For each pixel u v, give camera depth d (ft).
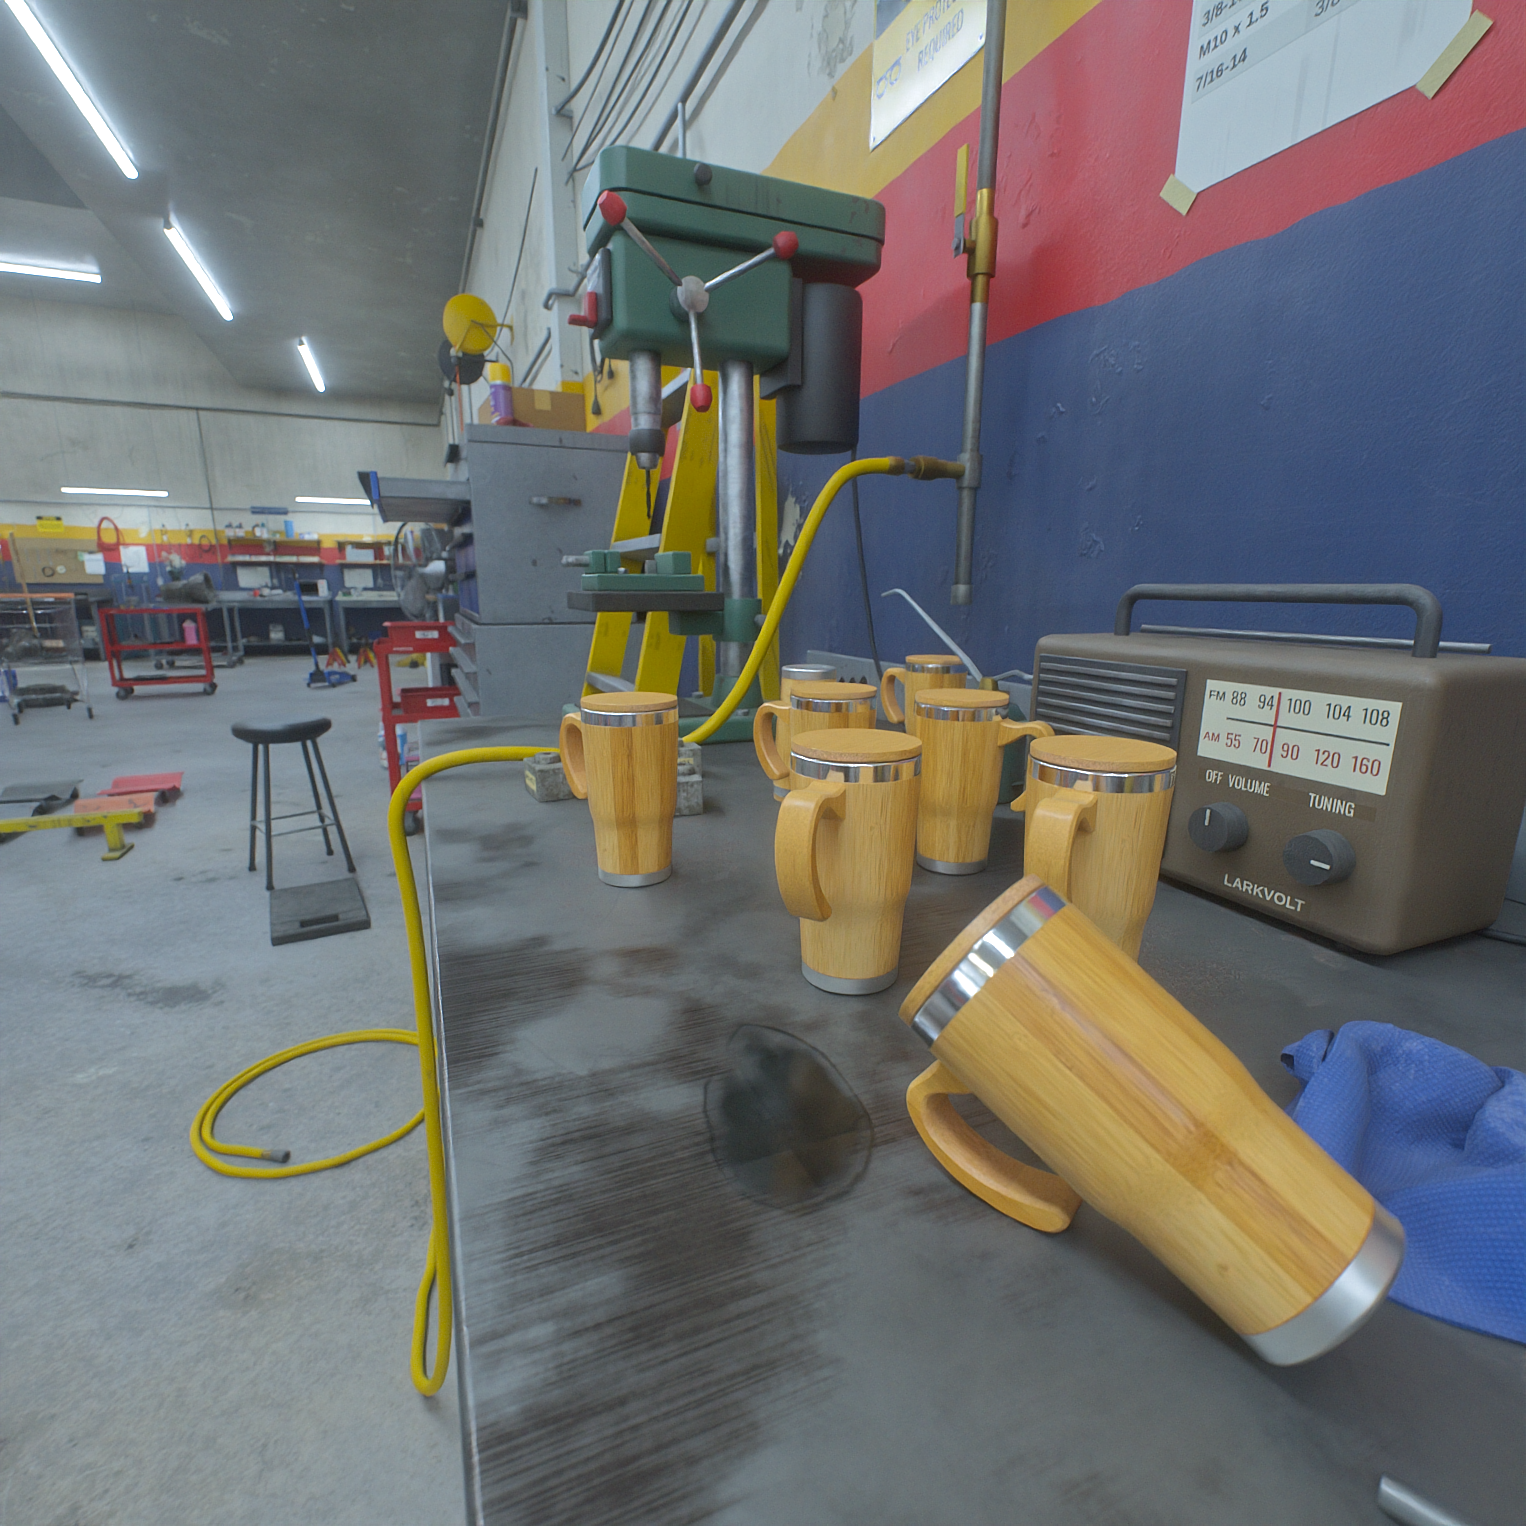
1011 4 3.114
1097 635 2.149
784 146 4.909
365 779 15.329
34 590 37.915
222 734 19.814
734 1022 1.292
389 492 6.872
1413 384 2.001
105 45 14.335
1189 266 2.526
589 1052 1.207
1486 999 1.375
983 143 3.045
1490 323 1.851
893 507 4.164
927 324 3.770
